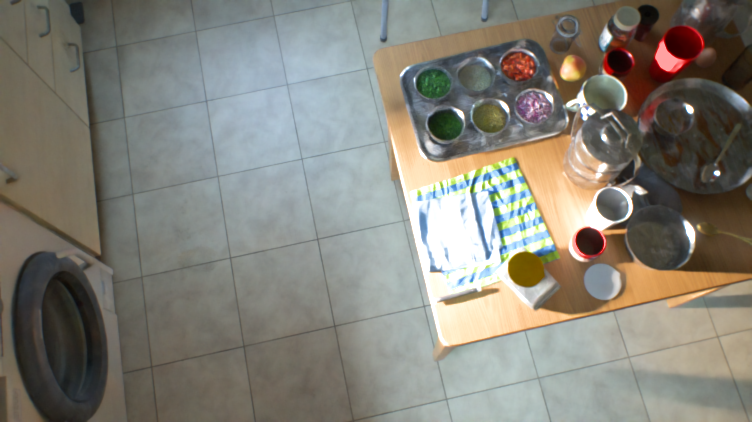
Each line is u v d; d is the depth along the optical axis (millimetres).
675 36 1553
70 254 1747
